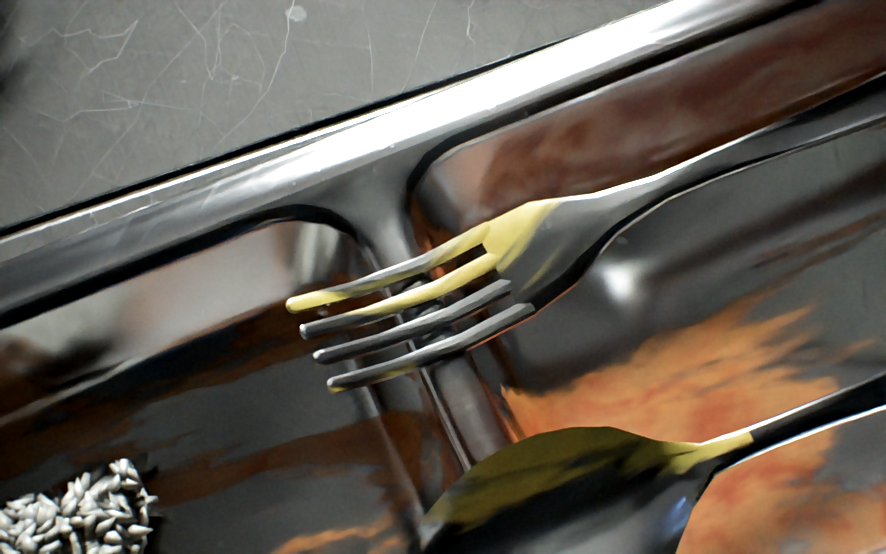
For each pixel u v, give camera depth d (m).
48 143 0.492
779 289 0.470
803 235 0.475
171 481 0.457
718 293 0.470
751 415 0.458
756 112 0.483
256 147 0.492
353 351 0.427
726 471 0.453
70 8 0.507
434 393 0.432
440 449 0.435
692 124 0.479
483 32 0.500
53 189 0.487
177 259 0.448
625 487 0.416
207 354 0.467
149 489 0.456
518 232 0.439
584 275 0.473
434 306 0.439
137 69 0.499
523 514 0.416
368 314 0.433
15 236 0.483
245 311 0.466
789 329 0.466
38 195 0.487
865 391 0.417
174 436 0.461
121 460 0.445
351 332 0.464
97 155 0.490
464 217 0.469
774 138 0.444
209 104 0.495
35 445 0.461
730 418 0.458
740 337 0.465
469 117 0.457
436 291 0.438
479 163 0.462
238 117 0.493
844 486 0.450
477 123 0.456
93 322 0.451
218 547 0.450
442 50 0.498
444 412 0.430
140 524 0.443
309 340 0.469
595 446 0.417
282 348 0.468
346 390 0.423
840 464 0.452
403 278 0.439
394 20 0.502
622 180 0.480
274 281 0.463
